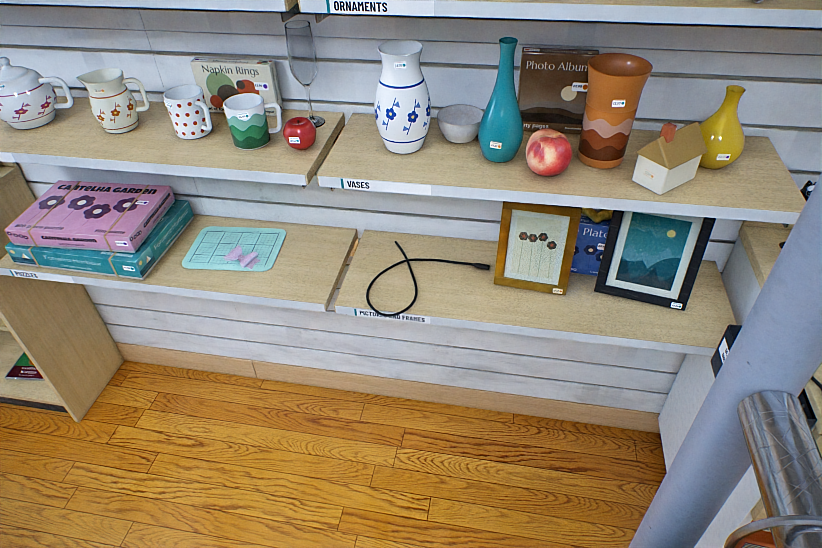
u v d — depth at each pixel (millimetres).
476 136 1231
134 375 2146
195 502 1762
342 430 1941
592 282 1373
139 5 1007
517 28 1147
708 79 1144
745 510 1181
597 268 1372
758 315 236
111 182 1619
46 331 1805
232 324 1942
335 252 1487
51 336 1828
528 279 1348
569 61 1128
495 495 1752
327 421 1969
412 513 1717
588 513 1702
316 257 1474
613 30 1117
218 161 1182
